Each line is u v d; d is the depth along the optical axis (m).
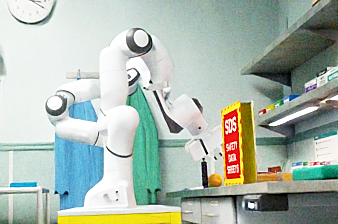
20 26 3.472
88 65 3.492
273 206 1.438
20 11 3.454
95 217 1.990
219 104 3.569
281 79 3.494
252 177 2.063
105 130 2.230
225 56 3.624
